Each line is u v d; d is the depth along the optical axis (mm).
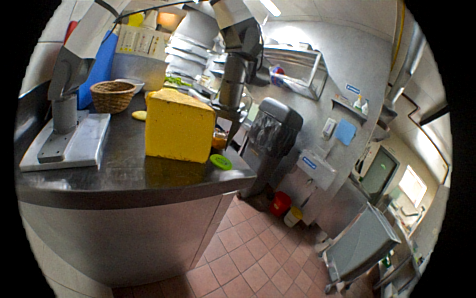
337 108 1130
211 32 2512
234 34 195
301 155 1199
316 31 1145
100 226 121
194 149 240
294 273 860
